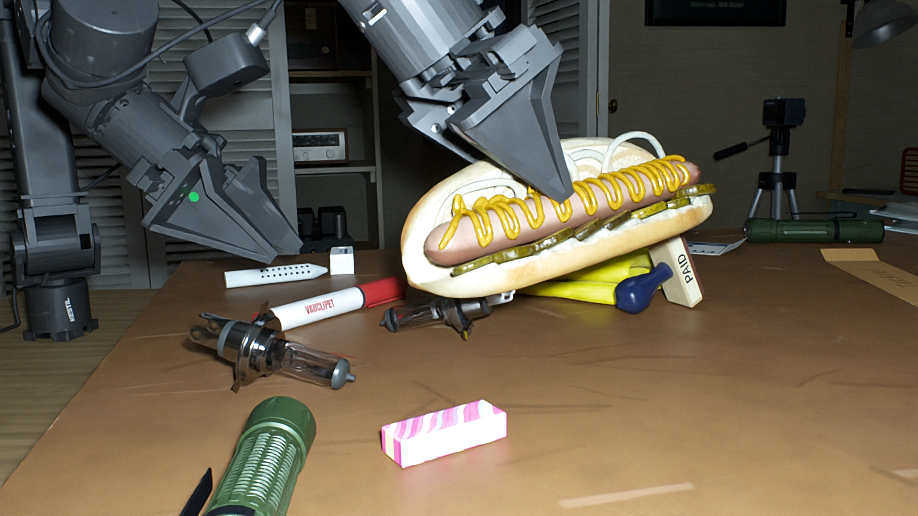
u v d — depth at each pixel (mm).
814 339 452
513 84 328
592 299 543
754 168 2514
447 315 468
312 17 2510
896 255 703
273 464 251
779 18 2421
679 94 2407
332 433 332
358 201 3039
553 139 366
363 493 278
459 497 274
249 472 243
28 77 725
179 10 2099
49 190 740
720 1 2372
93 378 412
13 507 274
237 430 338
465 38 356
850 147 2581
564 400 365
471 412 321
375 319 521
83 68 479
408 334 482
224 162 2200
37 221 742
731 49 2419
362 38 2776
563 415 346
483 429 315
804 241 775
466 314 467
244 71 509
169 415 357
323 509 267
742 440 316
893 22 2398
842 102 2510
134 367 429
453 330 489
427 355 439
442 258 359
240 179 572
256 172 570
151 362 438
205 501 256
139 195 2146
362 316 529
